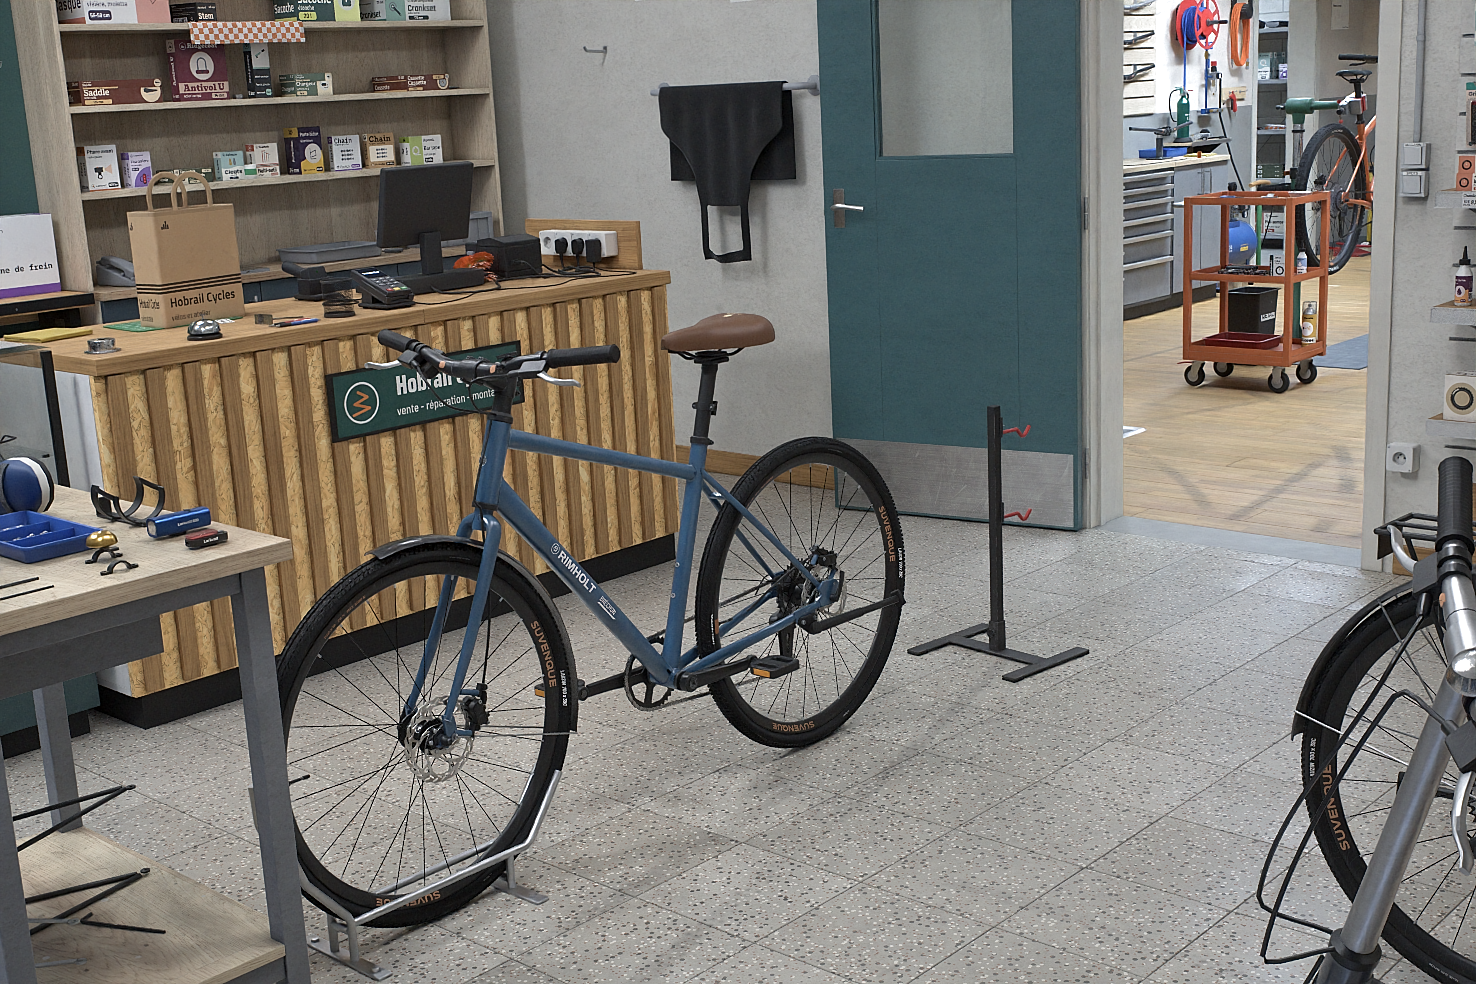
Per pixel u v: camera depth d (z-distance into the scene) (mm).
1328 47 13046
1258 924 3085
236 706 4473
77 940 2760
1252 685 4260
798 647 4716
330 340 4565
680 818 3653
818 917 3191
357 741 4186
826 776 3834
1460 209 4754
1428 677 4255
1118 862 3351
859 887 3301
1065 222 5522
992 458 4456
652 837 3567
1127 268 10236
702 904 3264
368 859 3531
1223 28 11857
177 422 4289
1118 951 3015
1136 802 3620
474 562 3230
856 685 4129
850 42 5782
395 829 3669
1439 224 4831
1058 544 5607
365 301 4837
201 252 4671
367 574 3052
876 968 2998
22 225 5815
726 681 3782
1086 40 5432
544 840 3579
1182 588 5073
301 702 4479
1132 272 10349
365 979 3048
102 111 5849
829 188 5941
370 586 3065
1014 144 5560
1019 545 5618
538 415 5121
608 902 3292
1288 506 5935
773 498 6418
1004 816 3583
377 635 4821
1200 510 5941
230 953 2692
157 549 2577
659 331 5444
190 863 3555
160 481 4257
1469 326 4800
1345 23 13199
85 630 2413
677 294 6849
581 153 7052
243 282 6206
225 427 4388
